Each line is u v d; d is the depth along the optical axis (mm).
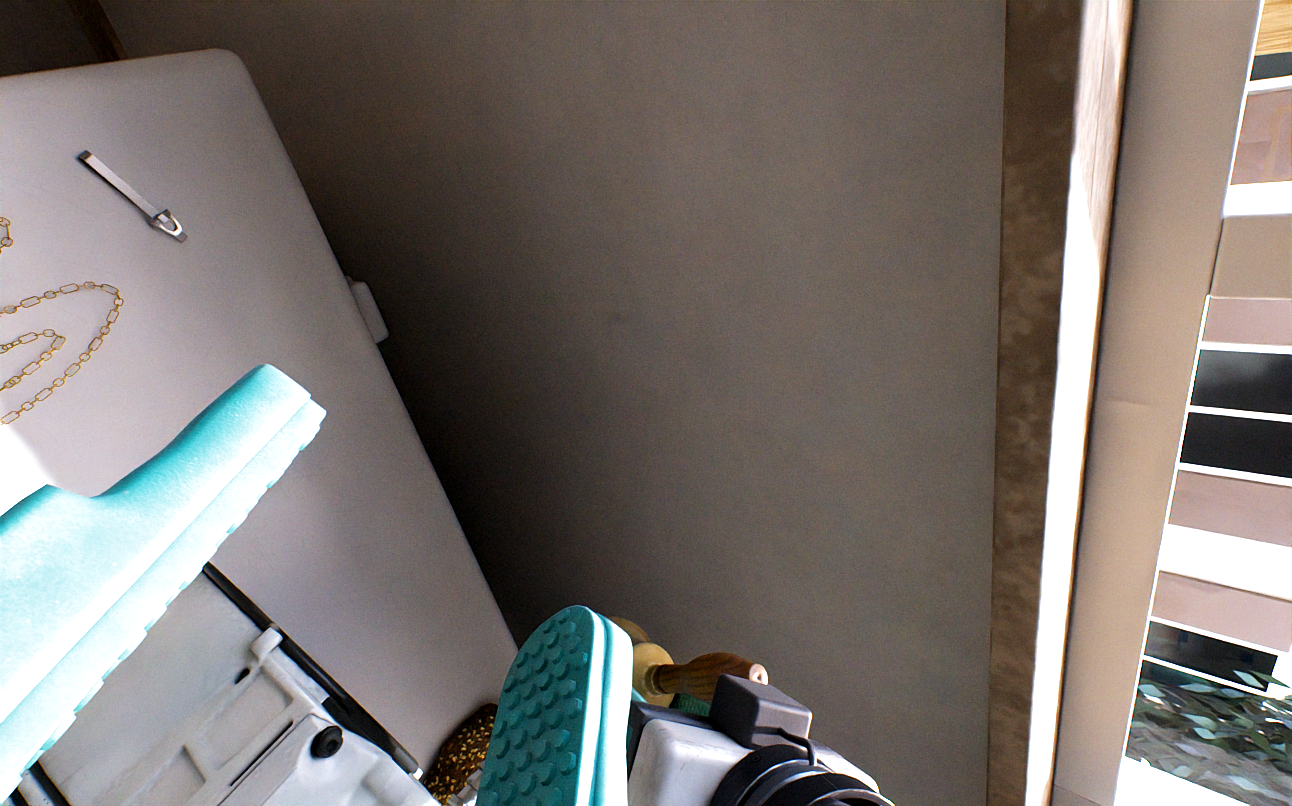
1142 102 341
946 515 431
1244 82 314
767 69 357
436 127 563
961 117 310
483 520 952
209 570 317
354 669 495
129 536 60
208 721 267
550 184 510
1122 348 404
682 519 628
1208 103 325
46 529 56
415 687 540
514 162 523
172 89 364
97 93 339
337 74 617
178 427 386
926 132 323
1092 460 450
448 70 518
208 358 394
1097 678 537
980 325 354
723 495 569
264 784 232
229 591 304
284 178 414
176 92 365
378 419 484
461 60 503
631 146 442
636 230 477
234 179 392
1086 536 481
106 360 356
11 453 331
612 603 819
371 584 497
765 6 341
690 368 515
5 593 51
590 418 640
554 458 726
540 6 431
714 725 289
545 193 519
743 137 386
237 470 74
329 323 447
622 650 108
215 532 68
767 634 635
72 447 350
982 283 342
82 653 53
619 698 101
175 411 384
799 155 370
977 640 469
